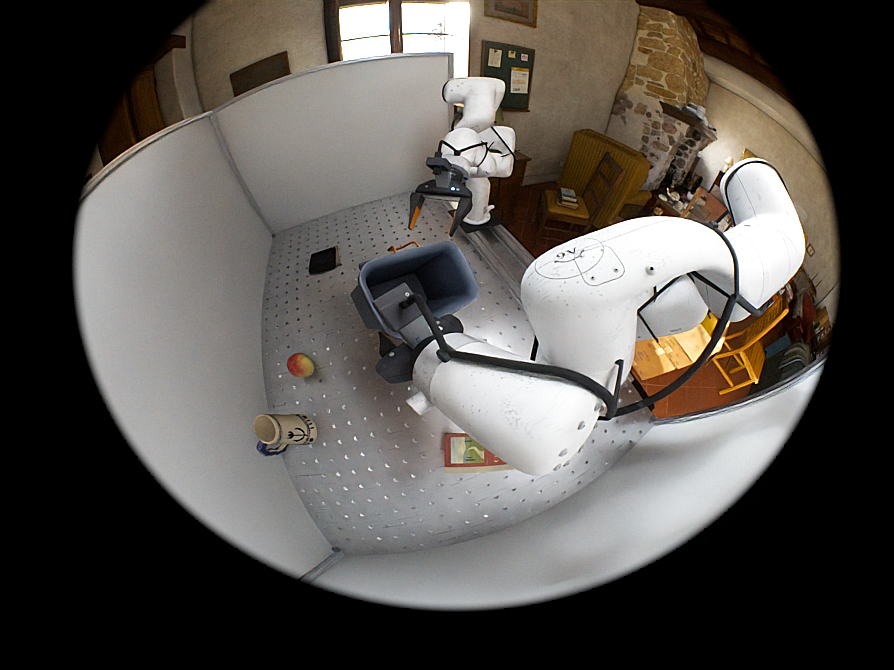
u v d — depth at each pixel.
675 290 0.237
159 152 0.166
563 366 0.128
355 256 0.853
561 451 0.072
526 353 0.598
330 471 0.333
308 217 1.009
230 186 0.589
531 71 1.490
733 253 0.067
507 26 1.042
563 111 2.012
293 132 0.662
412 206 0.417
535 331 0.134
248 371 0.435
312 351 0.580
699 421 0.223
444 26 1.197
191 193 0.348
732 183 0.097
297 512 0.175
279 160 0.719
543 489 0.315
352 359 0.576
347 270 0.804
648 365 1.041
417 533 0.219
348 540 0.157
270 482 0.206
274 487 0.202
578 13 0.888
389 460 0.384
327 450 0.378
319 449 0.375
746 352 0.636
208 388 0.248
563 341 0.112
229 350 0.396
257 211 0.809
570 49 1.319
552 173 2.794
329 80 0.564
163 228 0.232
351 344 0.608
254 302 0.628
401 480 0.345
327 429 0.422
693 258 0.073
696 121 1.151
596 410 0.087
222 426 0.215
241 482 0.130
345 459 0.368
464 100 0.491
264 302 0.686
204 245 0.410
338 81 0.585
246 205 0.717
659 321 0.252
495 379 0.119
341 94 0.638
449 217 1.019
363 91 0.668
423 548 0.174
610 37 1.150
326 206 1.017
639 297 0.315
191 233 0.351
